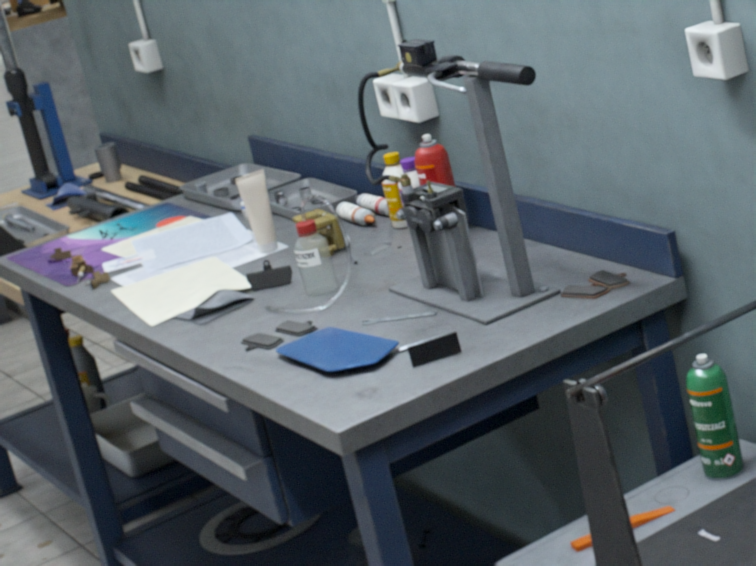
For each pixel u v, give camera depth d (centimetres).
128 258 359.1
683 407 292.9
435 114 340.5
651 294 283.1
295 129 397.8
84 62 501.4
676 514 267.0
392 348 275.7
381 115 361.1
